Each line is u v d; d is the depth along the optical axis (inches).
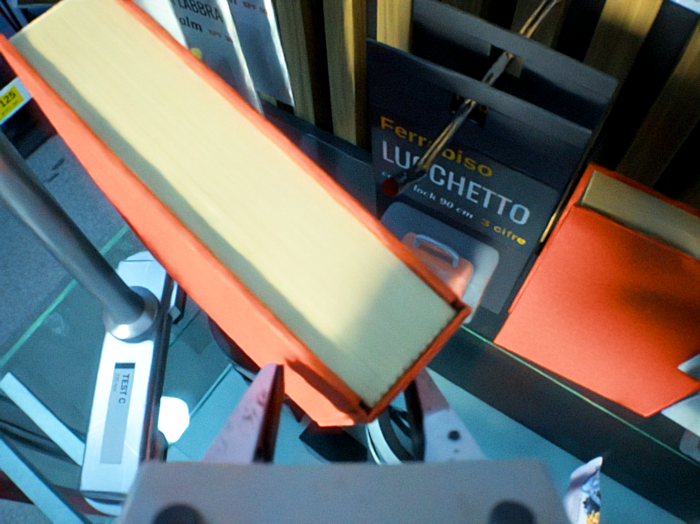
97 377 16.13
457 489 2.86
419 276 4.93
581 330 14.49
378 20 16.58
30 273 64.63
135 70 5.25
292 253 4.89
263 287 4.77
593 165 11.33
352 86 19.91
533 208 8.99
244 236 4.88
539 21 8.70
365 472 2.99
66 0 5.42
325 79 21.93
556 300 13.96
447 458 4.12
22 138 73.39
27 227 11.46
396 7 15.74
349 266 4.91
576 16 13.43
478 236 10.87
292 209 5.01
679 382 13.91
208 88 5.28
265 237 4.90
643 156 14.56
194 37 13.61
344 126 22.23
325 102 23.14
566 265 12.54
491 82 7.96
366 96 21.16
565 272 12.78
